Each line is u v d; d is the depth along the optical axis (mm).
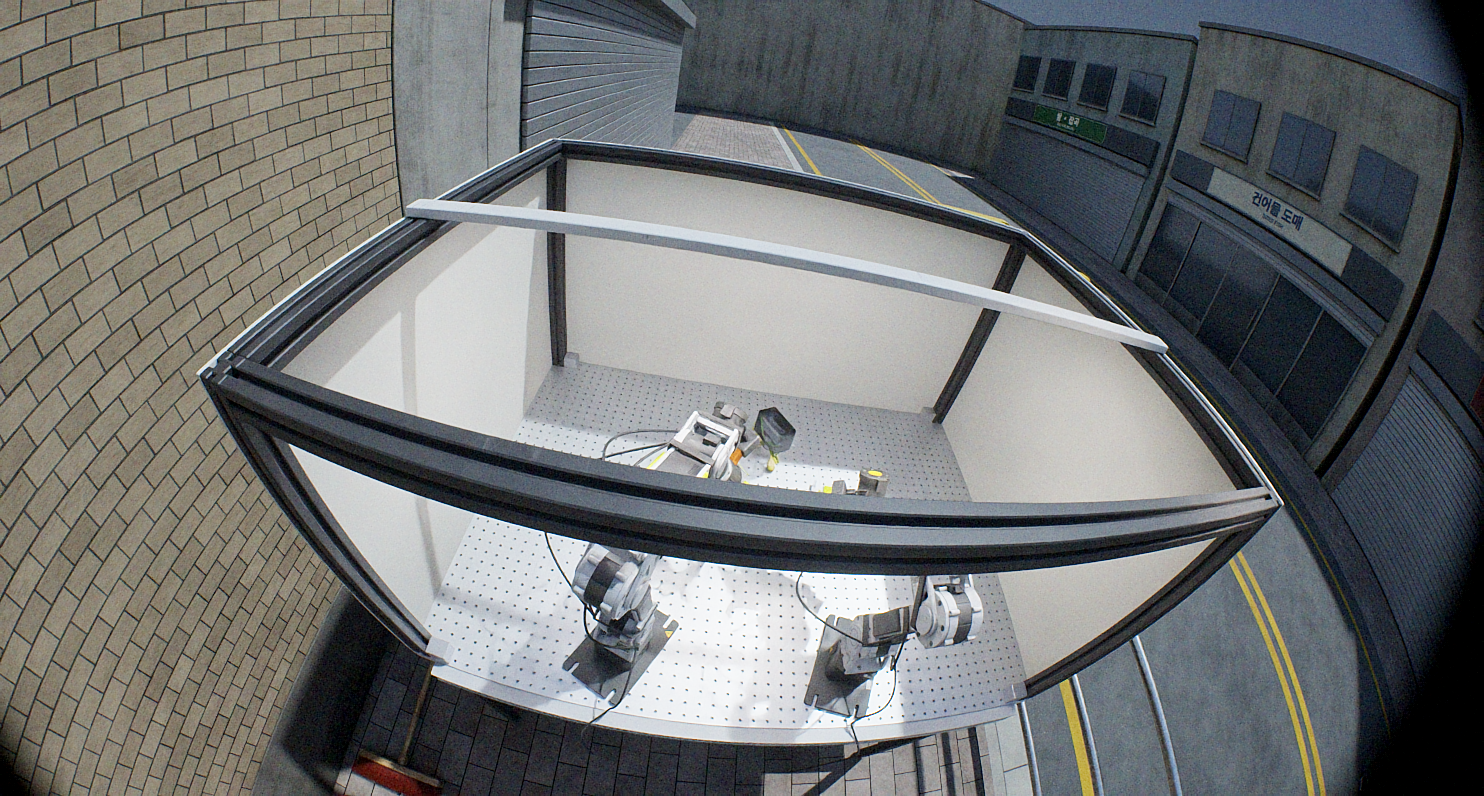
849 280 1192
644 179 1099
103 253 306
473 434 276
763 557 259
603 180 1108
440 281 688
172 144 410
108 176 285
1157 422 545
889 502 272
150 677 264
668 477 273
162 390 464
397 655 1205
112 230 318
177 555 449
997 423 1080
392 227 528
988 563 257
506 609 750
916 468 1210
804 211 1104
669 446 659
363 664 1052
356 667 1009
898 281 550
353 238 1041
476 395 888
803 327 1286
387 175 1132
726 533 245
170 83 359
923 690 670
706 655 736
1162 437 525
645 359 1399
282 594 757
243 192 624
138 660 253
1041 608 709
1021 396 996
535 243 1093
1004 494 976
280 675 664
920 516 265
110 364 338
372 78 937
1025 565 259
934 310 1211
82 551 213
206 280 565
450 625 690
